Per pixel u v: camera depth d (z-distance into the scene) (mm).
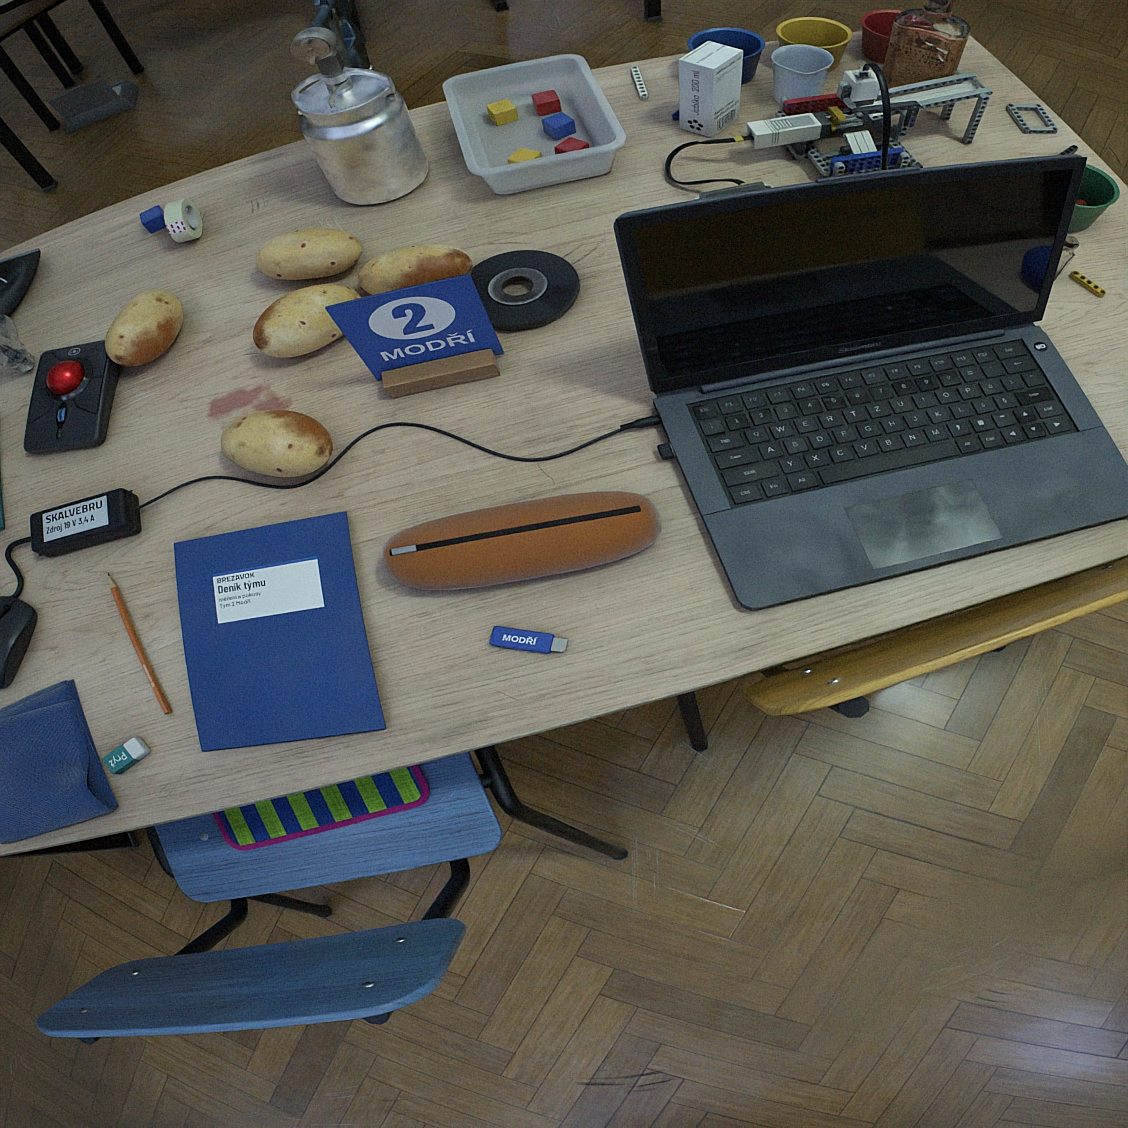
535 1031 1165
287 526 686
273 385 739
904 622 697
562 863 1269
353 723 636
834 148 866
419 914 1222
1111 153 1833
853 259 645
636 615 688
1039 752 1367
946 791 1340
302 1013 471
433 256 721
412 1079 1113
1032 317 767
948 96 801
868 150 839
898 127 826
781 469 723
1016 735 1376
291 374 744
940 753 1360
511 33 1893
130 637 647
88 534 652
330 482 711
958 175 588
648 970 1216
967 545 706
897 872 1291
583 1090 1131
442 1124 1083
